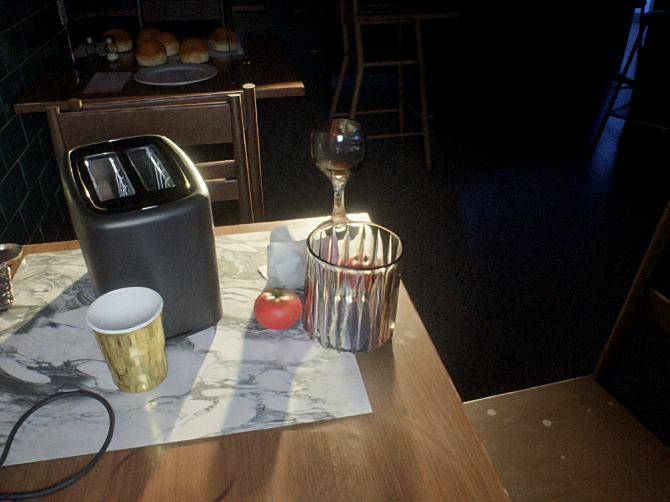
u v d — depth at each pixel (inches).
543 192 108.62
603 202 104.97
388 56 110.01
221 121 47.40
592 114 148.99
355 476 20.69
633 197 106.75
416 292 80.81
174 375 25.08
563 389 39.90
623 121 144.25
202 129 47.41
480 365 68.00
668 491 32.82
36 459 21.23
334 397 23.95
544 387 40.08
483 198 106.43
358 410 23.33
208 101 49.02
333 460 21.30
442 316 76.10
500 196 107.15
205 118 47.00
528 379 65.95
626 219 99.30
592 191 108.99
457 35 174.05
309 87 170.94
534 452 35.31
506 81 176.60
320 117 146.88
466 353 69.83
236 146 48.40
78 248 34.48
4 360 25.88
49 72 71.21
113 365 23.20
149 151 29.48
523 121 144.06
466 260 88.00
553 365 67.92
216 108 46.76
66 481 20.24
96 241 23.03
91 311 23.21
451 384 24.68
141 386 23.87
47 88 64.90
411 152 126.11
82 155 28.12
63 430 22.42
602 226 97.15
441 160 122.17
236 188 50.05
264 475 20.73
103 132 45.85
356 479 20.58
